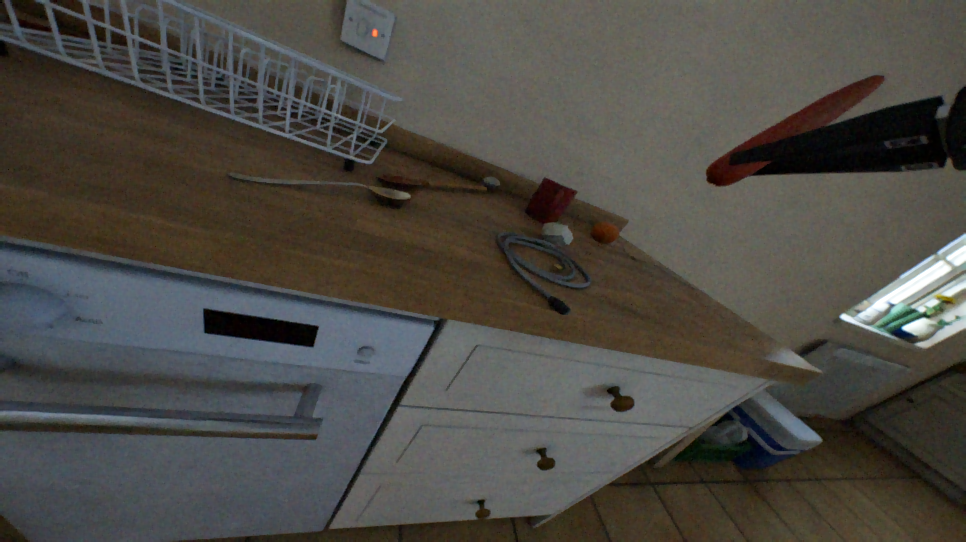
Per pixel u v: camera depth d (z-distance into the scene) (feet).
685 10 2.065
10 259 0.644
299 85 1.998
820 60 2.399
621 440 1.821
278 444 1.281
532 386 1.286
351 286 0.755
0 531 1.752
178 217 0.623
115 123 0.883
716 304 1.963
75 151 0.684
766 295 4.224
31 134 0.676
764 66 2.363
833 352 5.017
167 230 0.603
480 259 1.062
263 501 1.608
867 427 7.958
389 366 1.054
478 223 1.451
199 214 0.659
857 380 5.902
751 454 4.709
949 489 6.712
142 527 1.580
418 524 2.551
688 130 2.589
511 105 2.263
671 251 3.431
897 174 3.238
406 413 1.278
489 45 2.020
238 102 1.700
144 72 1.484
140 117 0.991
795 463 5.549
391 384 1.141
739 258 3.674
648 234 3.227
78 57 1.287
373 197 1.193
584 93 2.288
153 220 0.589
